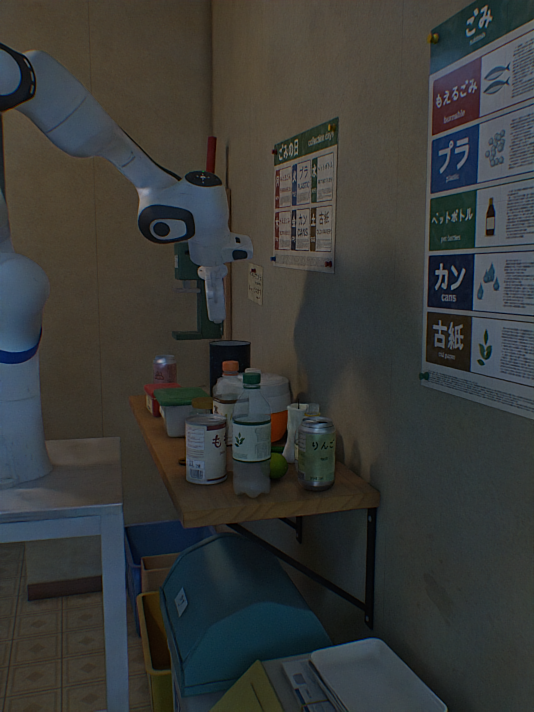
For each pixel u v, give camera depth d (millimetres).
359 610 1315
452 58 928
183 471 1307
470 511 933
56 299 2328
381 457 1195
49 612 2371
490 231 861
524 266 801
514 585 846
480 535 913
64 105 1158
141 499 2522
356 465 1301
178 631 1307
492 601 892
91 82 2259
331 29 1333
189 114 2368
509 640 860
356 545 1317
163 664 2050
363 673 1043
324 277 1422
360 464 1283
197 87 2362
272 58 1703
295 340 1619
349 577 1357
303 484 1204
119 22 2257
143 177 1383
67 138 1190
